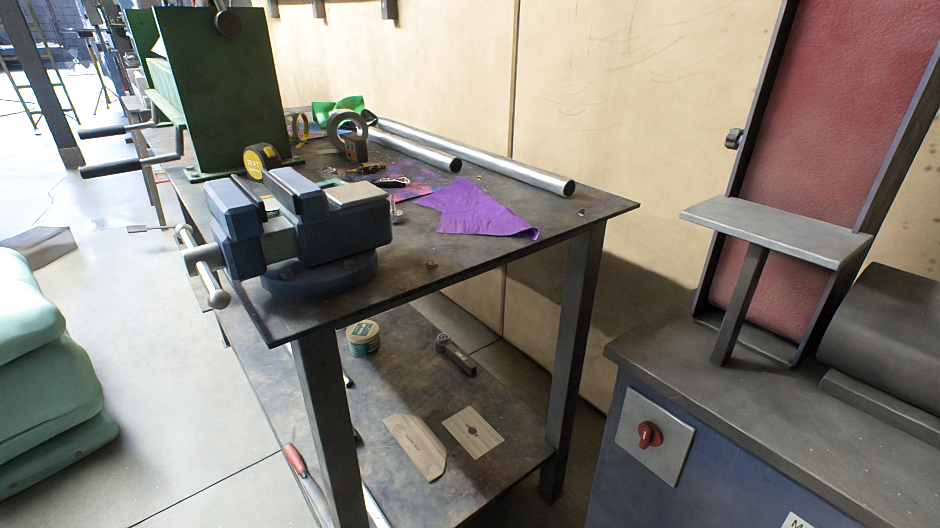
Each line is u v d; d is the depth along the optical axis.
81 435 1.388
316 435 0.664
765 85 0.629
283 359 1.483
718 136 0.992
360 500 0.757
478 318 2.030
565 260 1.482
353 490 0.736
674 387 0.677
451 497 1.060
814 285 0.659
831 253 0.538
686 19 0.974
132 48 4.557
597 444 1.455
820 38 0.572
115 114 6.250
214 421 1.534
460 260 0.661
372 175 0.999
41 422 1.270
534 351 1.767
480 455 1.159
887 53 0.528
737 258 0.736
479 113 1.609
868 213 0.581
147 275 2.392
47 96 3.853
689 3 0.960
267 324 0.523
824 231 0.593
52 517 1.240
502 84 1.475
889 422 0.615
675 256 1.161
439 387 1.373
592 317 1.461
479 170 1.045
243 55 0.952
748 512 0.660
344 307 0.554
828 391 0.664
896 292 0.598
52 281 2.337
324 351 0.592
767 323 0.734
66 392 1.302
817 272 0.651
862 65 0.548
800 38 0.588
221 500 1.285
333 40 2.370
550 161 1.407
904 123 0.521
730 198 0.699
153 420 1.537
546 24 1.267
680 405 0.676
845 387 0.645
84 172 0.955
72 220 3.030
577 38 1.201
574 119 1.287
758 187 0.680
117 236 2.812
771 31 0.860
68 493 1.302
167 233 2.852
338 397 0.638
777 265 0.691
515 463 1.140
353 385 1.380
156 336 1.939
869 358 0.609
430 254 0.677
